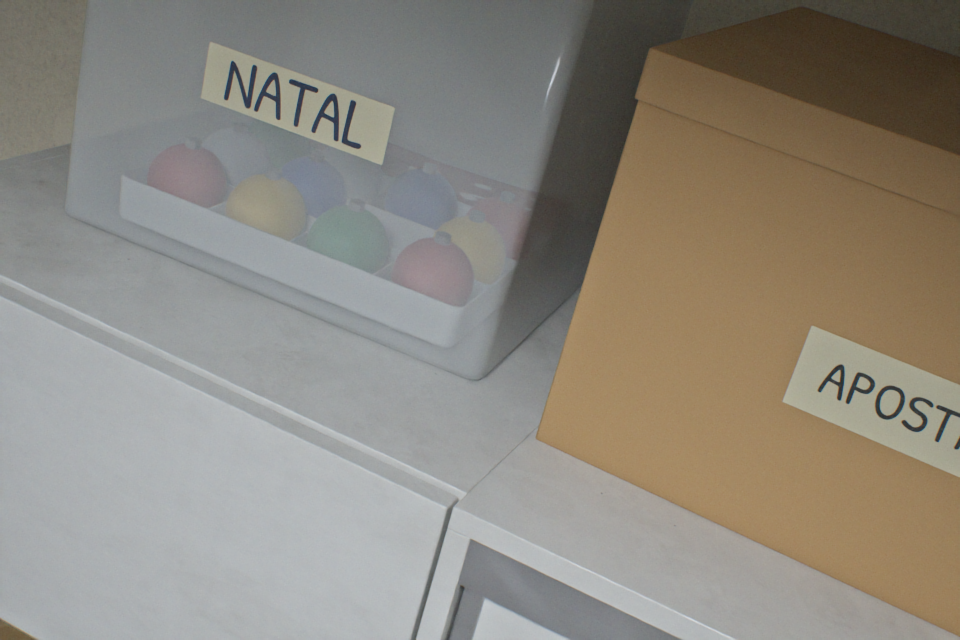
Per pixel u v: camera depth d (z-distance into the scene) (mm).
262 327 901
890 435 748
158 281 925
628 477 829
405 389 870
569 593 740
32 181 1031
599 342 814
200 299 916
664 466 816
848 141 715
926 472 745
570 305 1072
